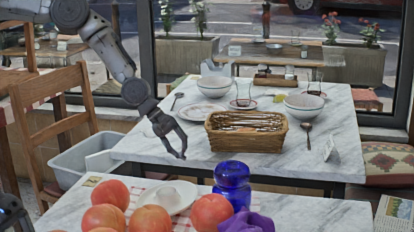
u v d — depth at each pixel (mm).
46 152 2472
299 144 1214
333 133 1280
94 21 891
